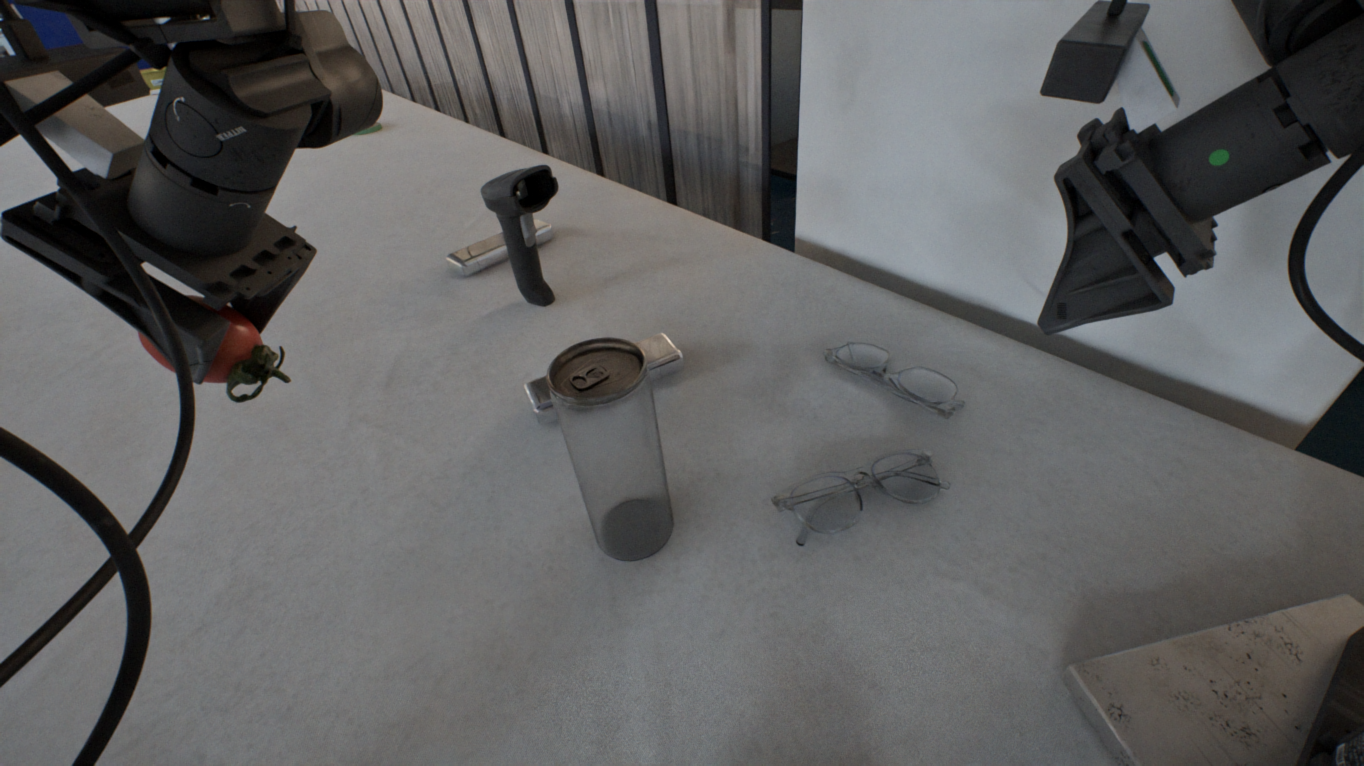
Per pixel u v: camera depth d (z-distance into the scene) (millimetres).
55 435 567
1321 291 437
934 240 676
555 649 355
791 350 589
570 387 323
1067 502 414
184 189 289
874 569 382
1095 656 327
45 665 370
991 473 440
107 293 319
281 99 288
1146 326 542
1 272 919
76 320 766
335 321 710
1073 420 479
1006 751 293
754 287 701
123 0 243
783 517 422
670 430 506
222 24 250
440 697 336
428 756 311
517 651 356
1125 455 445
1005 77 540
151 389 620
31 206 289
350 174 1216
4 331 756
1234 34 412
